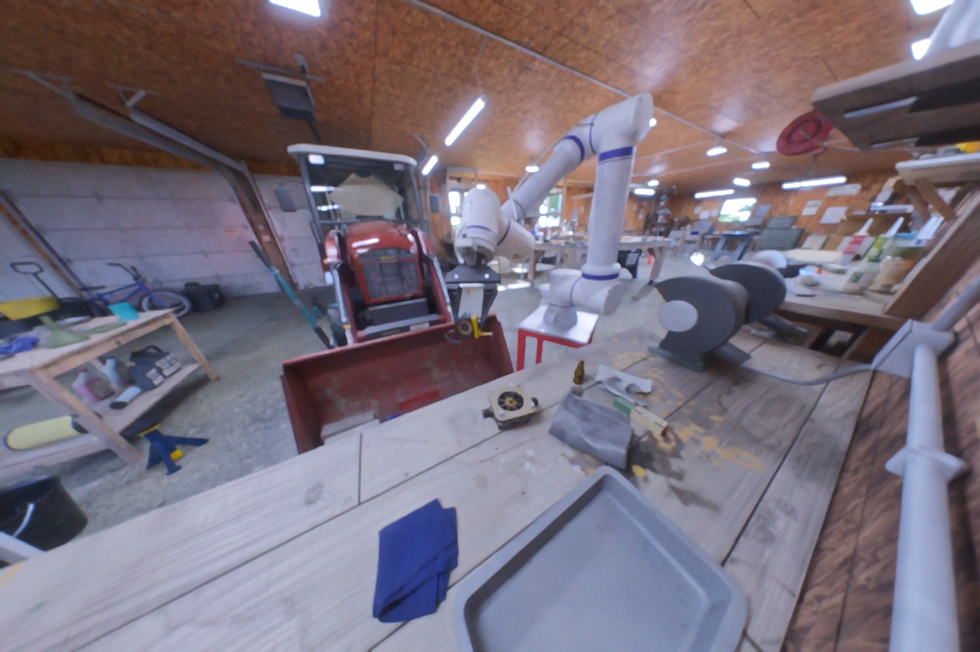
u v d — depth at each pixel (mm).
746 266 768
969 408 265
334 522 382
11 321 2030
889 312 724
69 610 299
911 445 234
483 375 1934
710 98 2434
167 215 3800
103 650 269
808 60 1891
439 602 297
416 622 282
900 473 239
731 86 2227
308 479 449
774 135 3555
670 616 279
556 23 1480
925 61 185
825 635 228
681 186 8387
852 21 1526
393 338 1414
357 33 1514
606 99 2398
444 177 5685
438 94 2226
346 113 2539
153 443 1209
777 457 466
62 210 3323
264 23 1424
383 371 1596
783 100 2517
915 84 205
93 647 271
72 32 1449
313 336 2785
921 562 155
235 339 2762
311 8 1103
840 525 331
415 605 290
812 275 1049
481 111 2574
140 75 1852
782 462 466
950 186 2062
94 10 1314
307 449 1206
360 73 1900
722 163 5196
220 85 2003
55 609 300
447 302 1897
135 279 3203
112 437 1201
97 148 3299
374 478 448
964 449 233
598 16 1438
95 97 2127
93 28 1426
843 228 1755
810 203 7599
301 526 378
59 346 1152
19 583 324
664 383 690
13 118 2455
